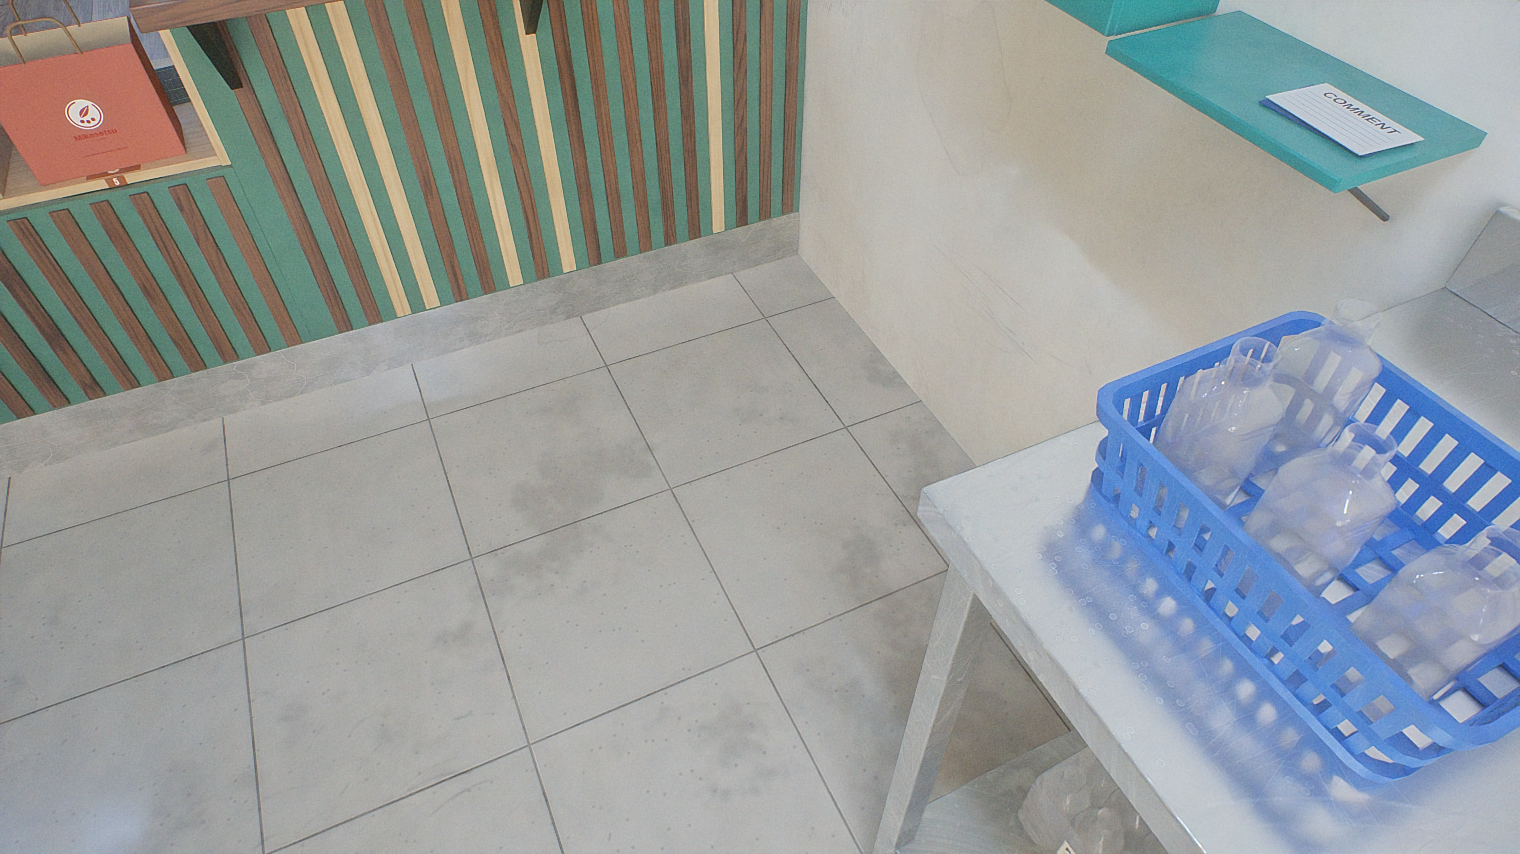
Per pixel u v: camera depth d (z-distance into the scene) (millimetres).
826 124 2010
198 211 1658
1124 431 630
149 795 1407
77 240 1603
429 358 2094
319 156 1686
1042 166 1405
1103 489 694
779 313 2208
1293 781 558
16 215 1543
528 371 2065
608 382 2041
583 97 1837
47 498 1810
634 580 1680
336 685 1534
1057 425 1576
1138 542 676
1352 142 812
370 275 1895
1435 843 533
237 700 1515
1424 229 913
